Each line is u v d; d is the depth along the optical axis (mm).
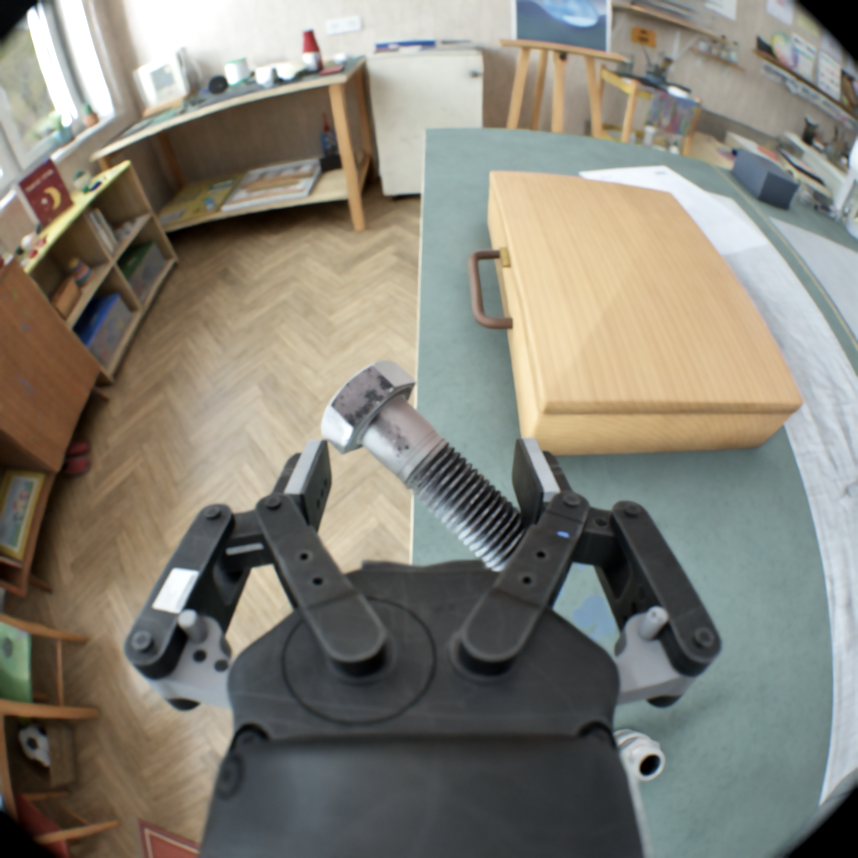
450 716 62
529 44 1029
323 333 1429
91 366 1185
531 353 264
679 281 294
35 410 913
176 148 1790
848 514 236
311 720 60
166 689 69
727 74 1185
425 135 651
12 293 763
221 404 1296
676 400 233
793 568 227
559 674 68
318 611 75
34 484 965
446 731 59
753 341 257
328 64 1267
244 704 61
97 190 1111
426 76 1298
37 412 922
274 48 1366
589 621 235
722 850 111
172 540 1049
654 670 70
